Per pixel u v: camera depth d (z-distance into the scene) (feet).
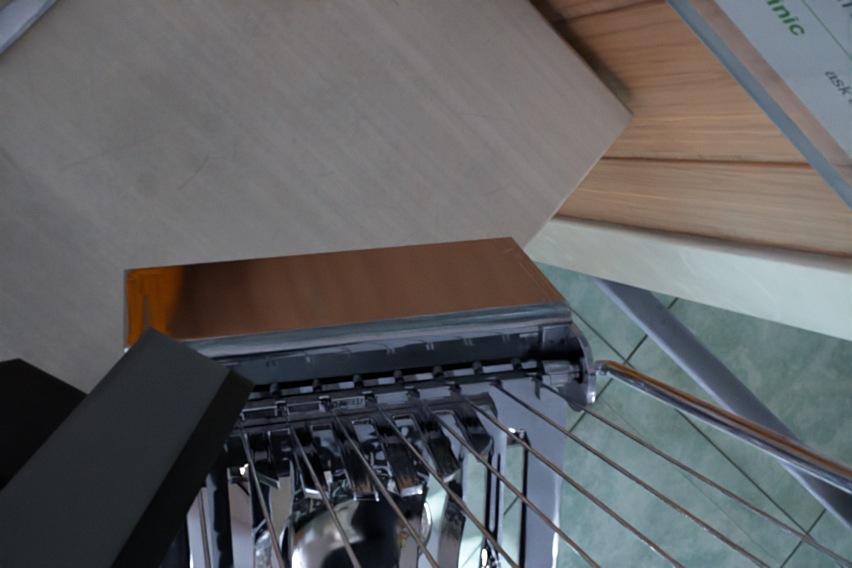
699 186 1.922
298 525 0.560
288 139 1.607
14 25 1.452
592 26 1.685
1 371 0.187
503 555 0.301
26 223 1.509
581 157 1.758
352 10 1.612
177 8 1.535
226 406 0.188
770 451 0.387
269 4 1.574
